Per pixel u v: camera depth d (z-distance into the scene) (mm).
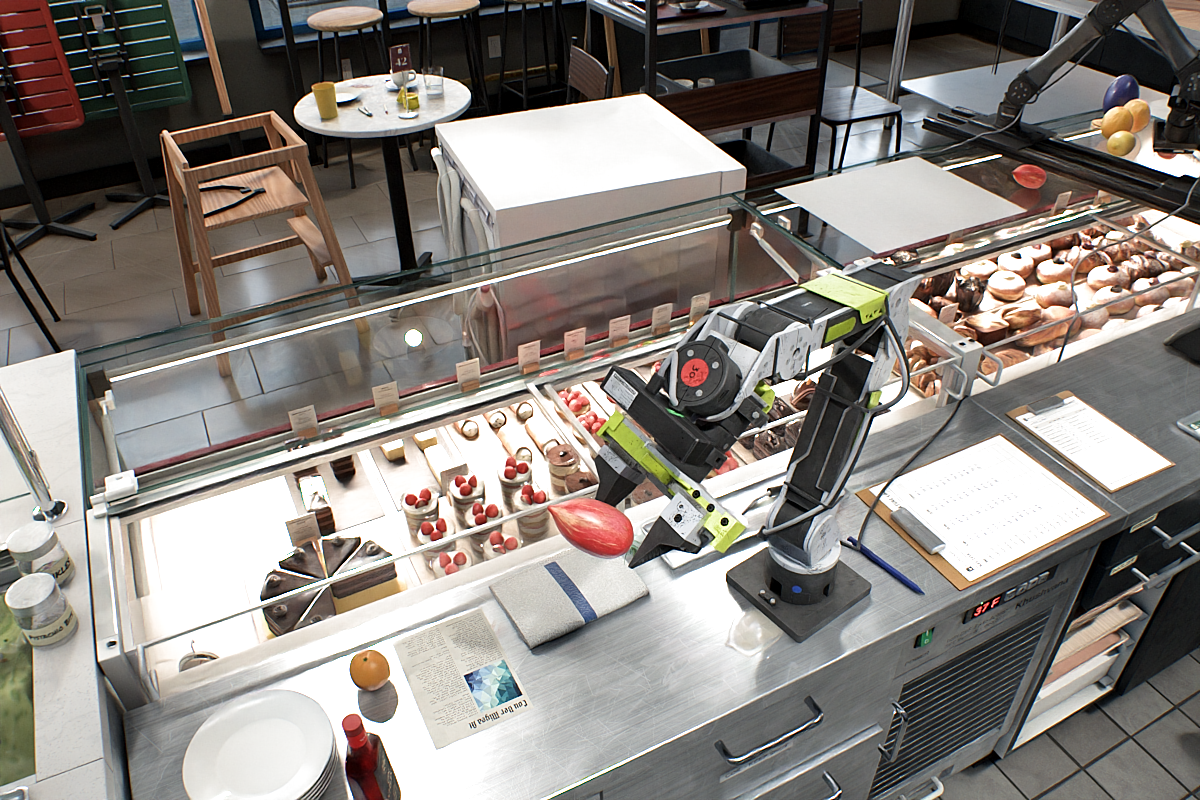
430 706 1100
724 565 1280
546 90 5219
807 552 1132
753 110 3386
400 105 3045
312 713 1045
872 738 1354
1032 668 1578
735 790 1251
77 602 1125
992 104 4486
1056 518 1337
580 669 1142
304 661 1155
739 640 1175
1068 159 2179
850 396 1070
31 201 3900
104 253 3836
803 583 1174
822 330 895
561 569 1261
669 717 1084
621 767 1039
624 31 4674
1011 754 1904
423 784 1018
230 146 4244
